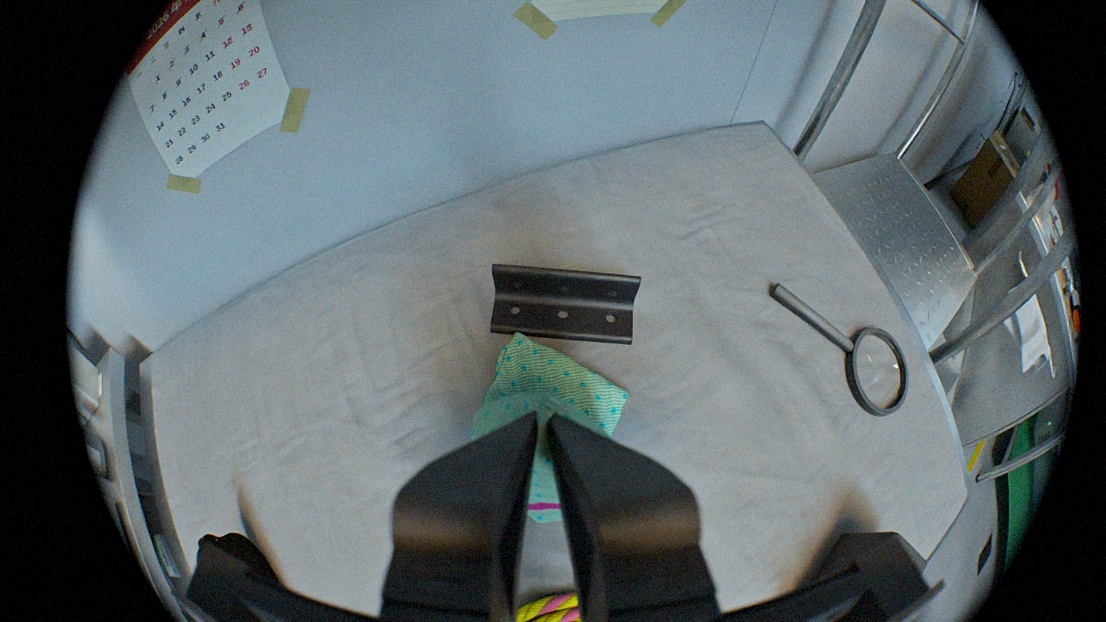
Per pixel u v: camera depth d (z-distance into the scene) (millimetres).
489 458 89
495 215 373
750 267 364
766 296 351
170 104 146
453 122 355
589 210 381
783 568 244
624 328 322
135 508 144
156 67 101
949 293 561
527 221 372
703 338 324
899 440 290
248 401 277
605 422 291
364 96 280
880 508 261
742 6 337
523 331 318
